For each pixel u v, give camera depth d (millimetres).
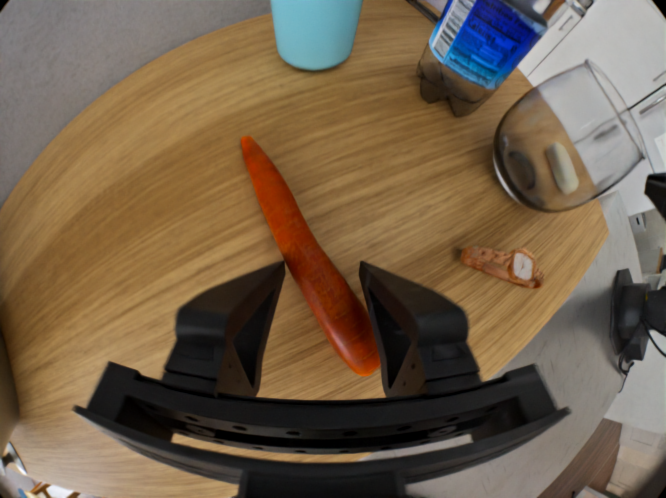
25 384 103
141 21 121
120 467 111
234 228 154
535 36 75
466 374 62
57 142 151
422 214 165
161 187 154
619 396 502
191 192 155
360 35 192
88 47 102
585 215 185
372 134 171
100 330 133
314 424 52
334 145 167
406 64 189
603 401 252
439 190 169
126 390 50
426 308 78
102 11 78
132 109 162
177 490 116
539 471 223
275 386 141
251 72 175
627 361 266
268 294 114
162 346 138
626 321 248
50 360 119
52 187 144
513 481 220
